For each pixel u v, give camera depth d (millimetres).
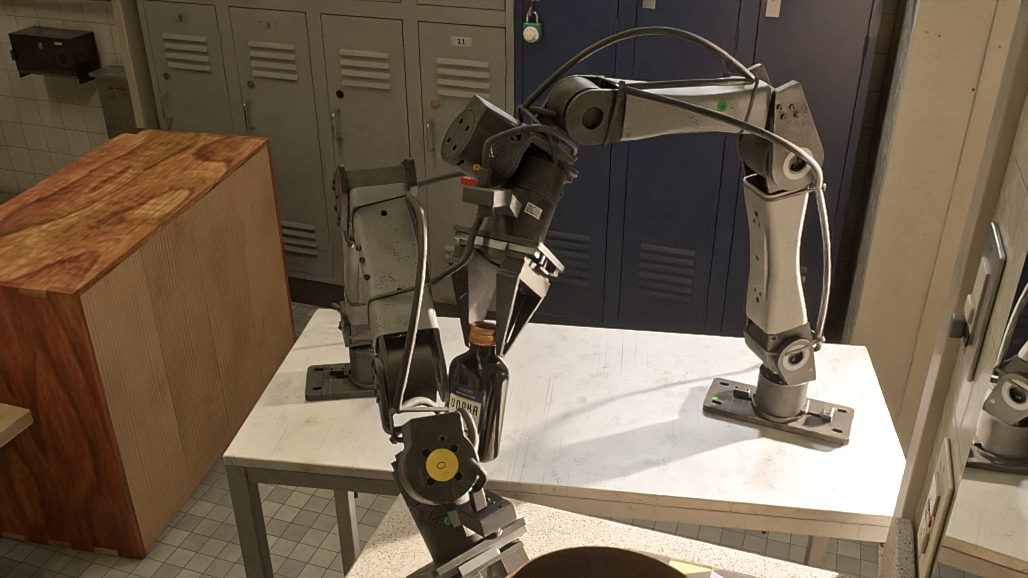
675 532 2256
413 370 847
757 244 1119
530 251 921
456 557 804
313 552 2204
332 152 2906
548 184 958
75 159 3883
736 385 1286
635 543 1030
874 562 2168
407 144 2806
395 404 809
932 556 802
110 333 1977
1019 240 680
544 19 2495
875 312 2030
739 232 2591
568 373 1346
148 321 2114
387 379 841
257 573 1282
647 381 1327
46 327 1899
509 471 1158
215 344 2430
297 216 3064
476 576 809
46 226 2116
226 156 2496
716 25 2359
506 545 852
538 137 938
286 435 1223
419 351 860
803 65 2335
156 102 3039
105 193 2280
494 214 957
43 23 3616
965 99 1777
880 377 2096
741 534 2249
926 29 1744
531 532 1045
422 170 2831
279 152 2971
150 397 2152
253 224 2578
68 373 1948
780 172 1031
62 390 1974
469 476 764
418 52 2658
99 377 1954
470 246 925
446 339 1428
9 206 2214
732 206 2563
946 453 806
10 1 3619
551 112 961
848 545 2216
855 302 2359
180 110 3022
